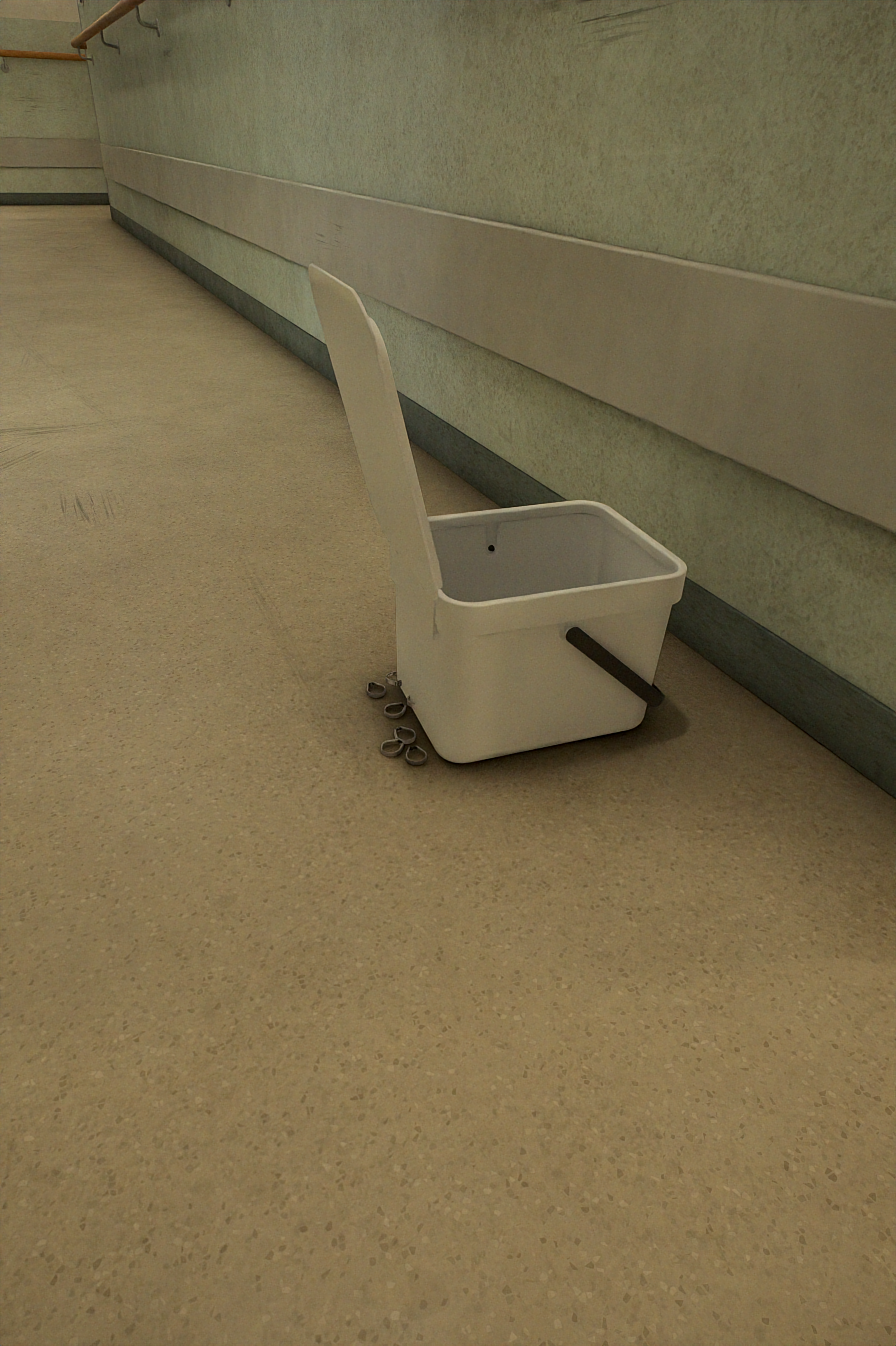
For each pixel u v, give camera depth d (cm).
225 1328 44.2
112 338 245.5
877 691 81.2
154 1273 46.2
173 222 358.2
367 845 74.2
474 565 93.1
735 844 75.5
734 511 93.6
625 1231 48.6
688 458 98.6
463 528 90.4
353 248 175.2
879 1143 53.2
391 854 73.4
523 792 80.7
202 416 182.1
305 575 118.7
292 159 203.3
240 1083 55.5
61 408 184.5
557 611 75.7
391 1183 50.5
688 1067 57.2
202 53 258.5
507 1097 55.1
